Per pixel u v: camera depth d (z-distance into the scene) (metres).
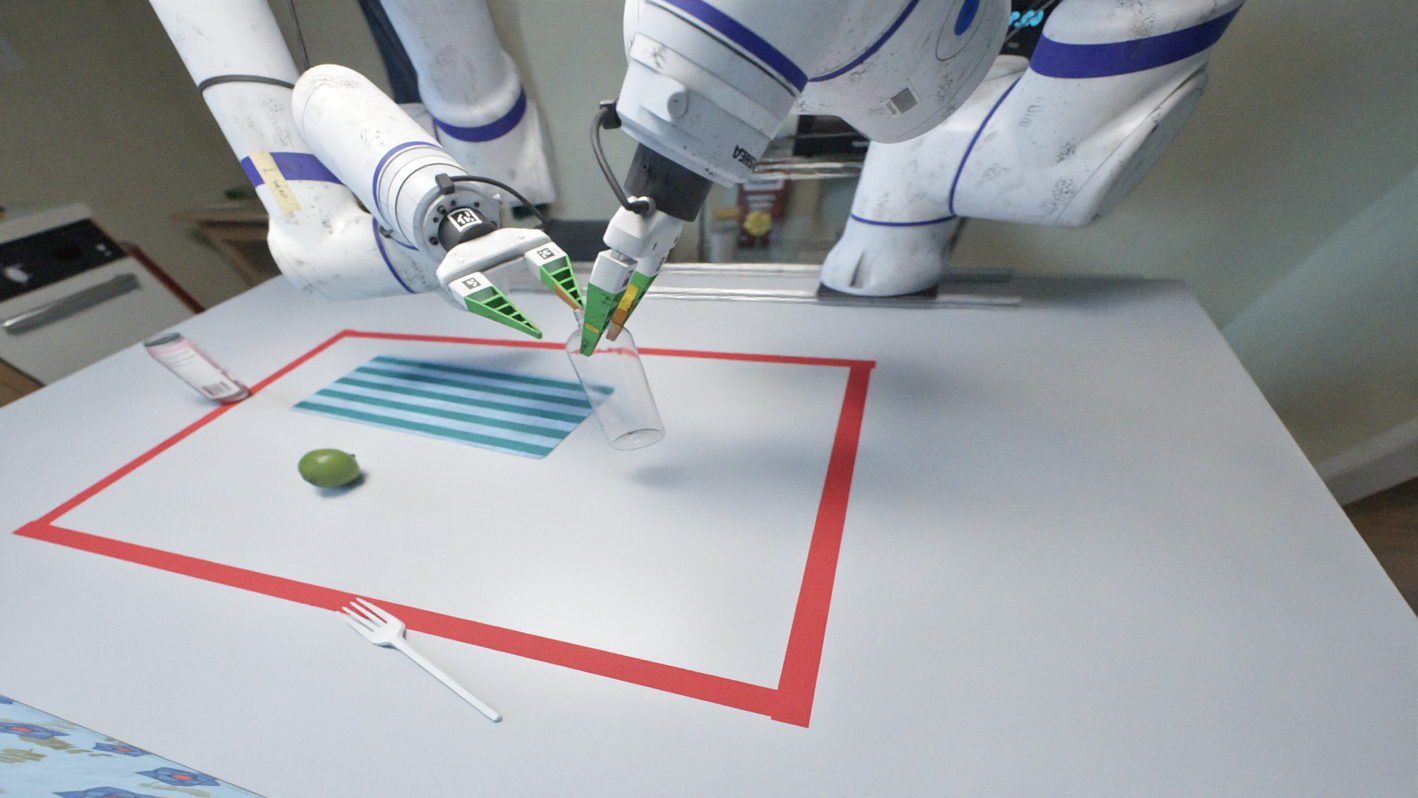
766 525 0.490
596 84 1.492
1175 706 0.343
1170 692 0.349
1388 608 0.376
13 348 1.336
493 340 0.824
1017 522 0.465
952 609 0.409
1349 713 0.330
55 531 0.585
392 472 0.604
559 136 1.651
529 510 0.536
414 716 0.388
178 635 0.463
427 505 0.557
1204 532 0.438
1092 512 0.465
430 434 0.650
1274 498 0.457
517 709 0.384
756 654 0.397
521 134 0.745
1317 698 0.338
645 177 0.290
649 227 0.296
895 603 0.418
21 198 1.622
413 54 0.624
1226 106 1.192
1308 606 0.383
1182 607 0.392
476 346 0.815
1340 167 1.233
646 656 0.405
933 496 0.497
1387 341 1.131
